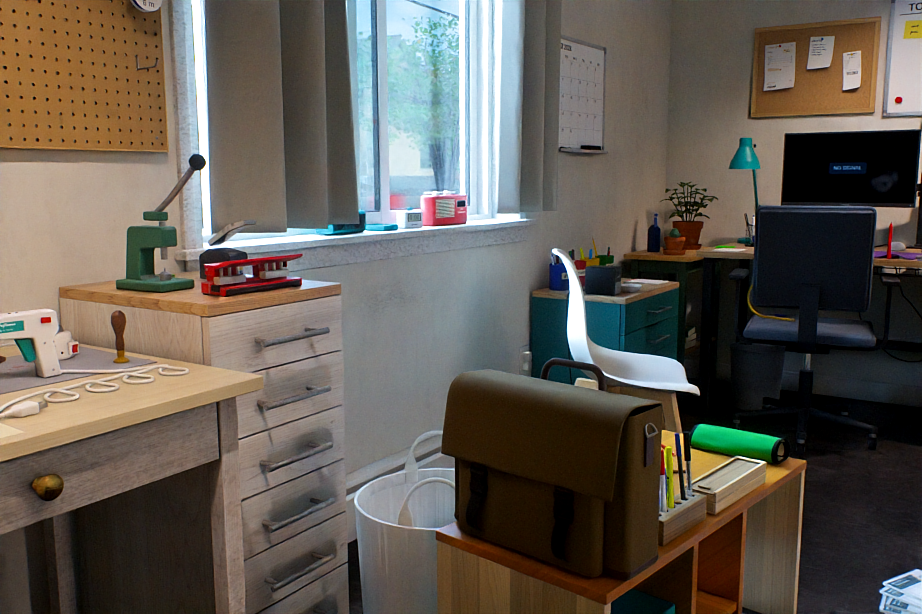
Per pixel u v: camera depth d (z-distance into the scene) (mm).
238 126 1925
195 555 1548
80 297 1640
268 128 1929
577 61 3482
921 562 2363
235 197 1948
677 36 4333
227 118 1923
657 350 3426
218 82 1912
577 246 3647
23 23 1571
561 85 3383
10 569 1659
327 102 2204
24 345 1313
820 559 2382
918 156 3526
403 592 1792
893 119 3848
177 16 1858
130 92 1767
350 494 2416
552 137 3082
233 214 1953
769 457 1812
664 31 4278
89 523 1726
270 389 1578
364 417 2532
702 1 4242
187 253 1898
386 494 2065
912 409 3788
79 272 1728
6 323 1281
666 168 4454
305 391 1657
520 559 1376
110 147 1739
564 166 3484
